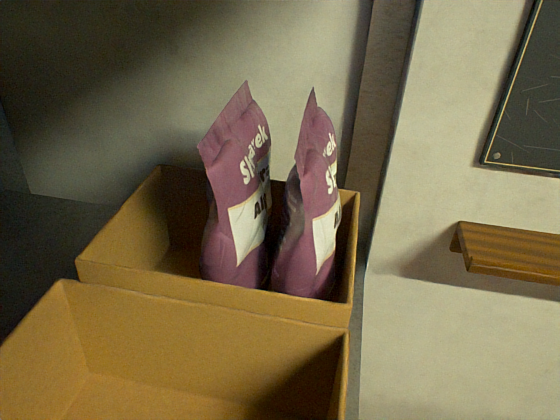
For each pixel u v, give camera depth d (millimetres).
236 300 297
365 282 553
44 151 529
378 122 419
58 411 307
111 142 505
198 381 323
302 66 419
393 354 616
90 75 463
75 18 433
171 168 419
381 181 429
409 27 369
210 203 289
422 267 524
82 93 477
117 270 302
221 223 287
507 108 400
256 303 296
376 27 374
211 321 283
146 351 314
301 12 394
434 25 381
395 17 367
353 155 442
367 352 623
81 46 447
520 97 393
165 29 423
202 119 468
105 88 469
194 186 426
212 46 424
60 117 498
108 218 512
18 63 471
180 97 459
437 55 393
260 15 401
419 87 411
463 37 382
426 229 495
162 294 307
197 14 410
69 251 462
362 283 447
